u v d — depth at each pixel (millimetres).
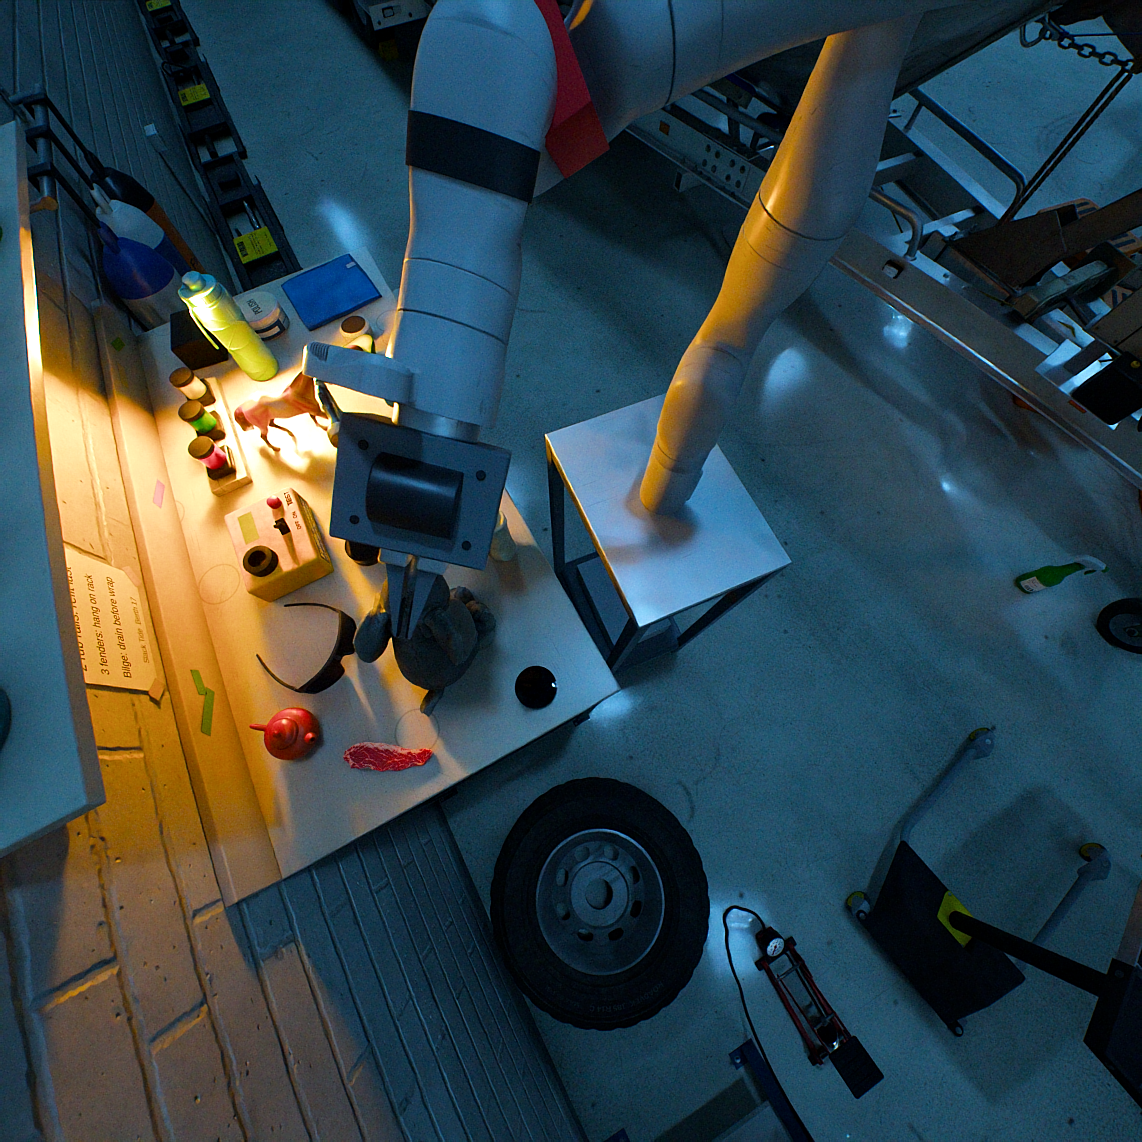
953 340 1603
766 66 1673
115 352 879
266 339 975
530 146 212
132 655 601
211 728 657
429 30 187
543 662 748
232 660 749
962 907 1303
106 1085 347
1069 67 3196
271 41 3259
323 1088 544
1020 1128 1193
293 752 654
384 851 1008
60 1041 334
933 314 1611
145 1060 383
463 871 1415
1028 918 1370
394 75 3027
